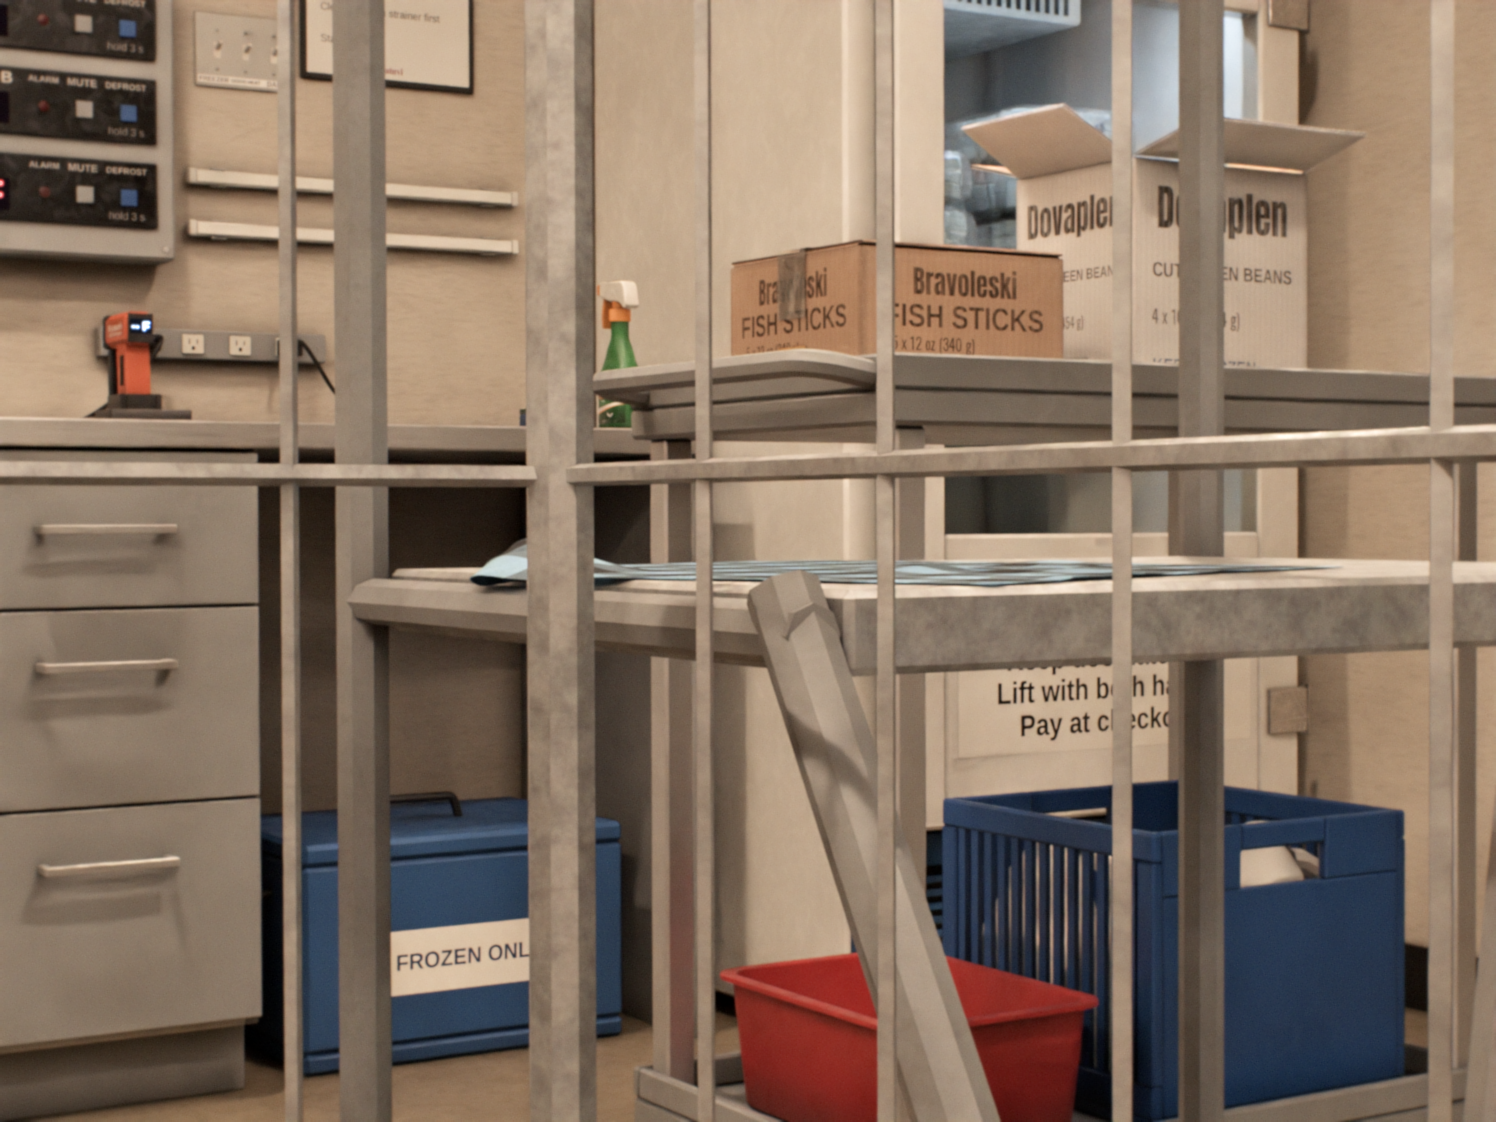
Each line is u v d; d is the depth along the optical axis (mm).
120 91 3498
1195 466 531
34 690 2963
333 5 1129
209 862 3084
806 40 3415
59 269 3548
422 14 3839
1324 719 3844
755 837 3566
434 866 3347
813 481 3416
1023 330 2237
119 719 3019
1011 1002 2261
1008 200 3775
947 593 831
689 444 2309
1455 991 2323
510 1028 3419
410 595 1071
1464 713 2322
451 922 3362
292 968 754
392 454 3453
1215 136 1406
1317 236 3842
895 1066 641
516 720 3956
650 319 3822
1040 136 2391
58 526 2936
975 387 1986
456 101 3882
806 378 2051
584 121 795
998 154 2469
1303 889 2275
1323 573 1005
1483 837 3566
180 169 3642
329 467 757
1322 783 3849
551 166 790
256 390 3711
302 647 3758
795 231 3447
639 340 3854
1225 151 2373
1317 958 2286
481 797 3925
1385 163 3715
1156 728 3571
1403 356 3688
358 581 1130
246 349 3667
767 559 3526
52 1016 2981
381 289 1134
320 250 3763
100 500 3002
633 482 757
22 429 2943
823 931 3409
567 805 795
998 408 1999
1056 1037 2141
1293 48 3696
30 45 3428
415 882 3332
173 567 3053
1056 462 571
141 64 3522
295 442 752
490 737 3932
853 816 767
